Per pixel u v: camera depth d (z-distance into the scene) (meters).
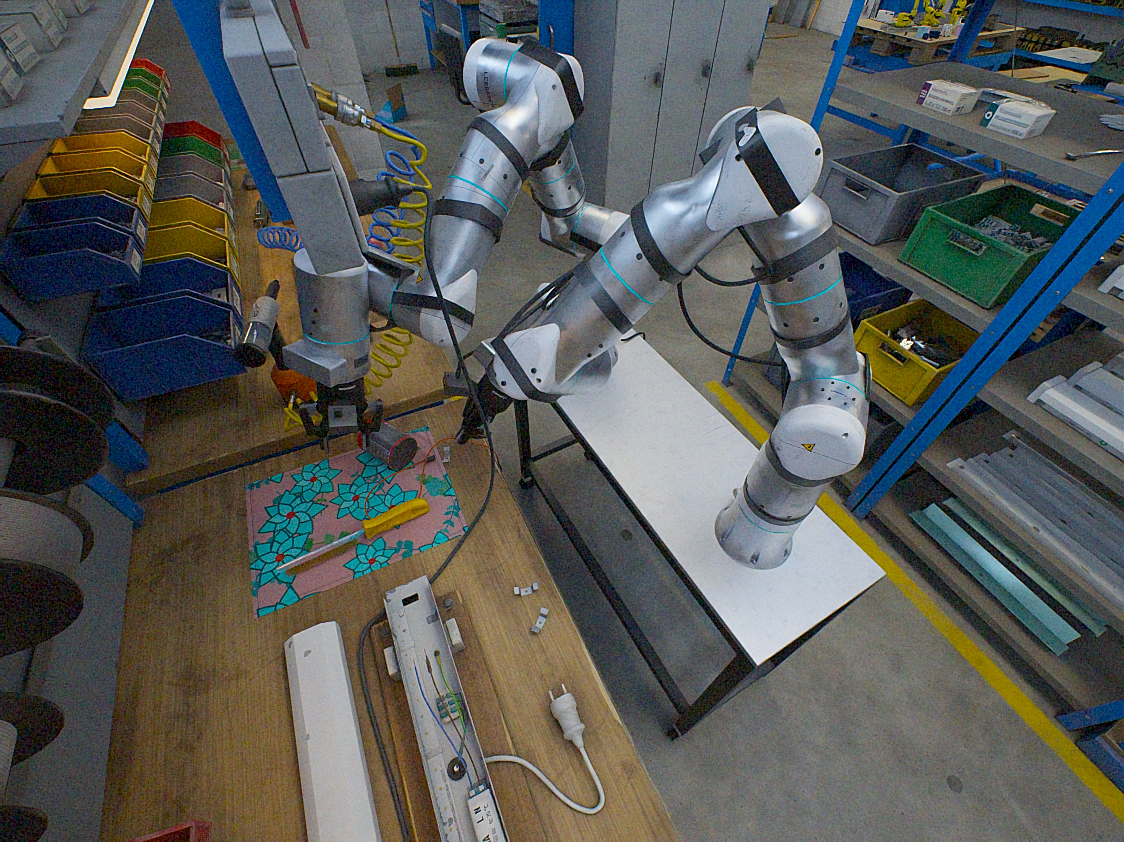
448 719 0.667
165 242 1.241
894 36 3.967
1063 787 1.402
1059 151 1.147
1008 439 1.681
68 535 0.452
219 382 1.178
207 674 0.754
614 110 2.577
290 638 0.760
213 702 0.729
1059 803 1.378
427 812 0.635
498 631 0.801
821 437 0.692
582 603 1.739
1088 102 1.399
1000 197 1.550
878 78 1.540
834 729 1.491
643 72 2.507
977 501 1.521
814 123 1.597
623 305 0.625
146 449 1.041
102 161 1.072
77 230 0.852
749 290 3.048
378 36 5.897
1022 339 1.274
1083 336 1.555
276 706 0.726
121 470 1.053
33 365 0.530
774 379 2.300
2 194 0.855
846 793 1.388
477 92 0.780
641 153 2.818
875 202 1.547
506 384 0.707
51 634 0.455
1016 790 1.396
